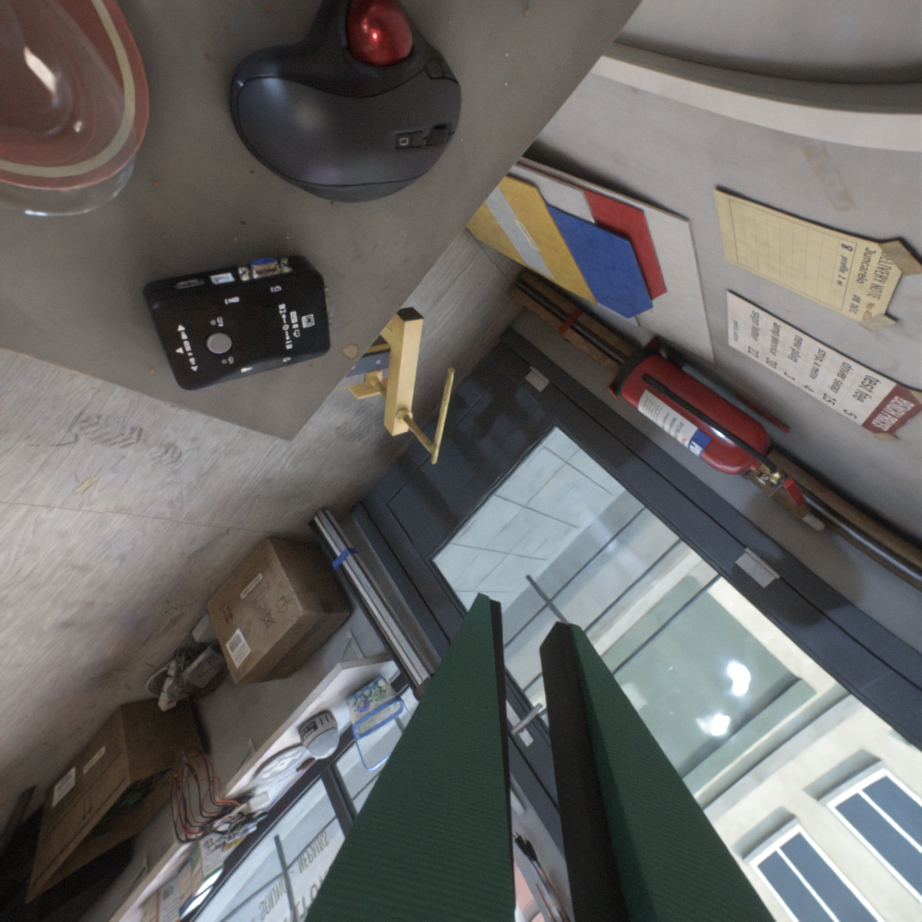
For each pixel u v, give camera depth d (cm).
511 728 154.6
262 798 175.1
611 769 5.0
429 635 175.8
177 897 180.6
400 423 136.0
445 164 34.4
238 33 24.1
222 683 212.4
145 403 128.5
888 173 43.7
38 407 114.7
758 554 132.9
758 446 112.4
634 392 129.6
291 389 39.1
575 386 171.7
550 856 140.2
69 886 206.6
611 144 70.0
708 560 139.8
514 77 33.3
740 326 86.8
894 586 118.9
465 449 191.2
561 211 94.6
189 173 26.3
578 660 6.4
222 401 36.3
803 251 57.5
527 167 90.6
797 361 81.7
